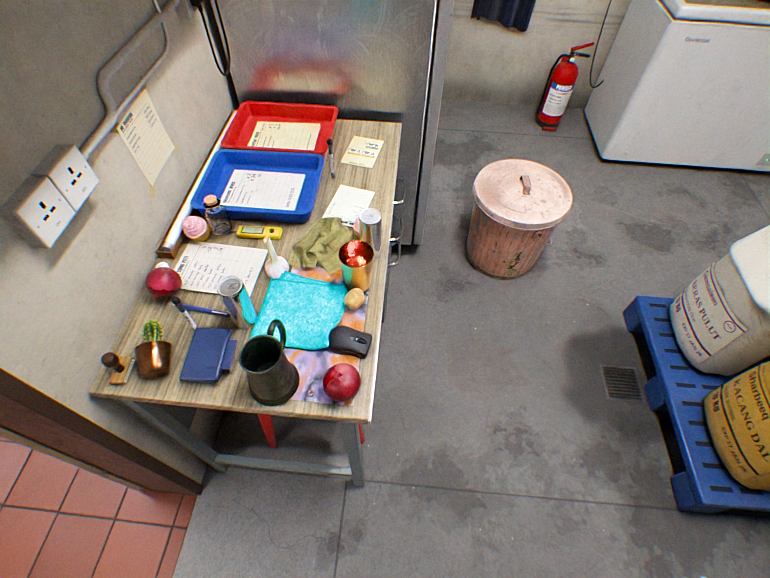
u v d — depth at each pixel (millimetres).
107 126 828
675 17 1815
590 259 2038
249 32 1233
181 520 1365
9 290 665
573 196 2304
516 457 1492
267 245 935
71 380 812
